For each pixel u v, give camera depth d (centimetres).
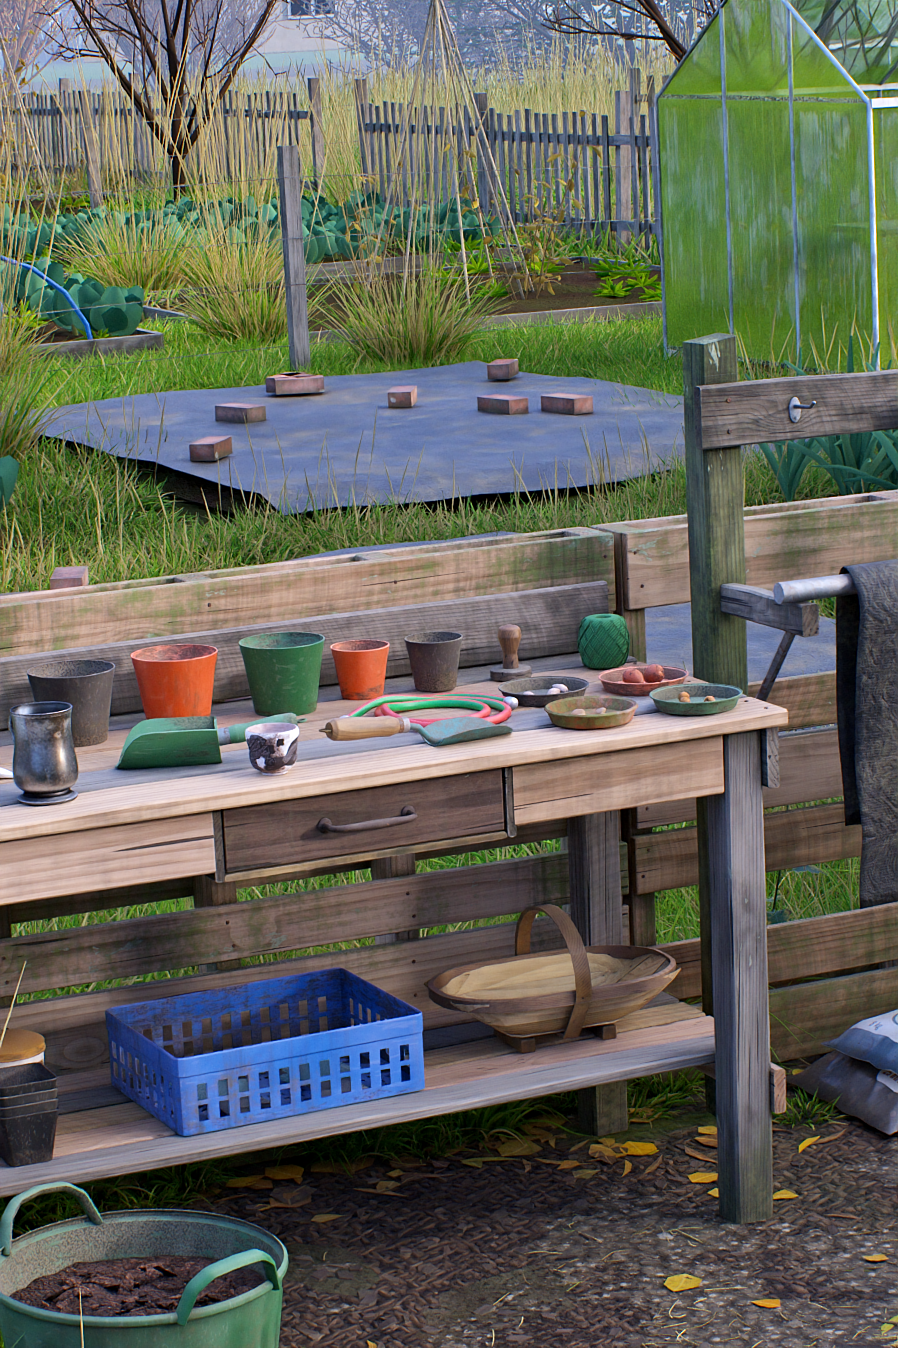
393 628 538.1
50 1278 442.9
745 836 506.5
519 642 534.3
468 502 1181.8
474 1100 503.3
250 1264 417.7
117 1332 413.8
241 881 554.2
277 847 475.4
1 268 1940.6
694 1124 564.6
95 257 2346.0
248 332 1802.7
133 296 1769.0
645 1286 494.8
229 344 1751.9
